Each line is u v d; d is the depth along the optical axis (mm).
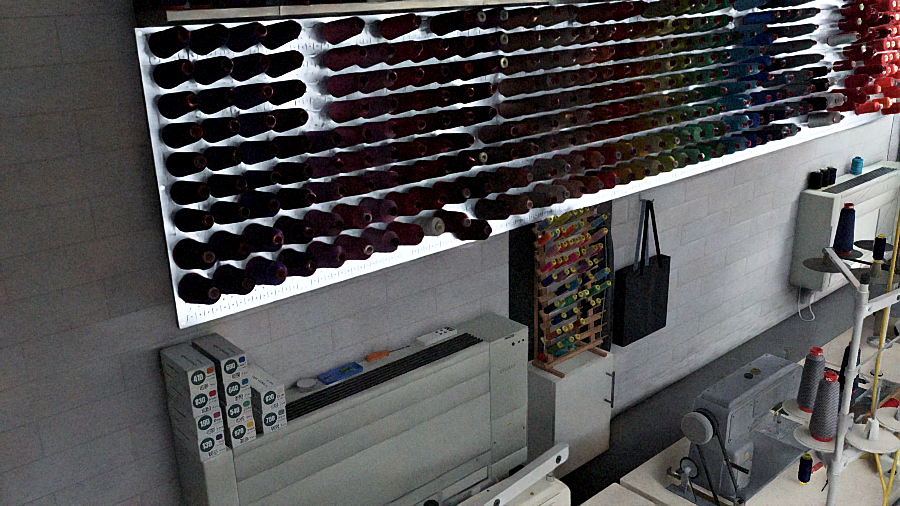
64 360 2056
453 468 2878
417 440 2710
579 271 3218
